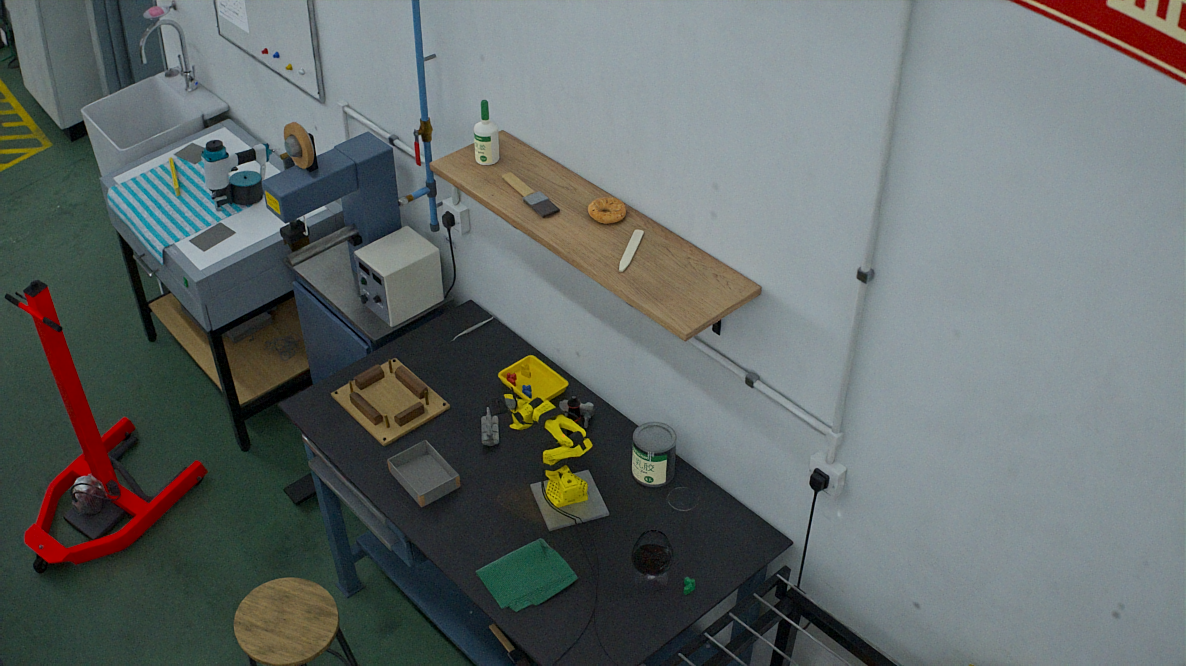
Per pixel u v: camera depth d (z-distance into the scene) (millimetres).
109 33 5647
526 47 2837
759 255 2544
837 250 2354
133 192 4093
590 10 2591
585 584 2805
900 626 2745
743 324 2693
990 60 1862
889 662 2716
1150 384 1891
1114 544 2106
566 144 2897
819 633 3025
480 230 3414
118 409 4389
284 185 3307
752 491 2967
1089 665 2291
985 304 2116
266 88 4158
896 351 2354
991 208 2006
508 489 3036
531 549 2861
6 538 3848
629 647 2665
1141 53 1621
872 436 2525
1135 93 1671
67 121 5891
